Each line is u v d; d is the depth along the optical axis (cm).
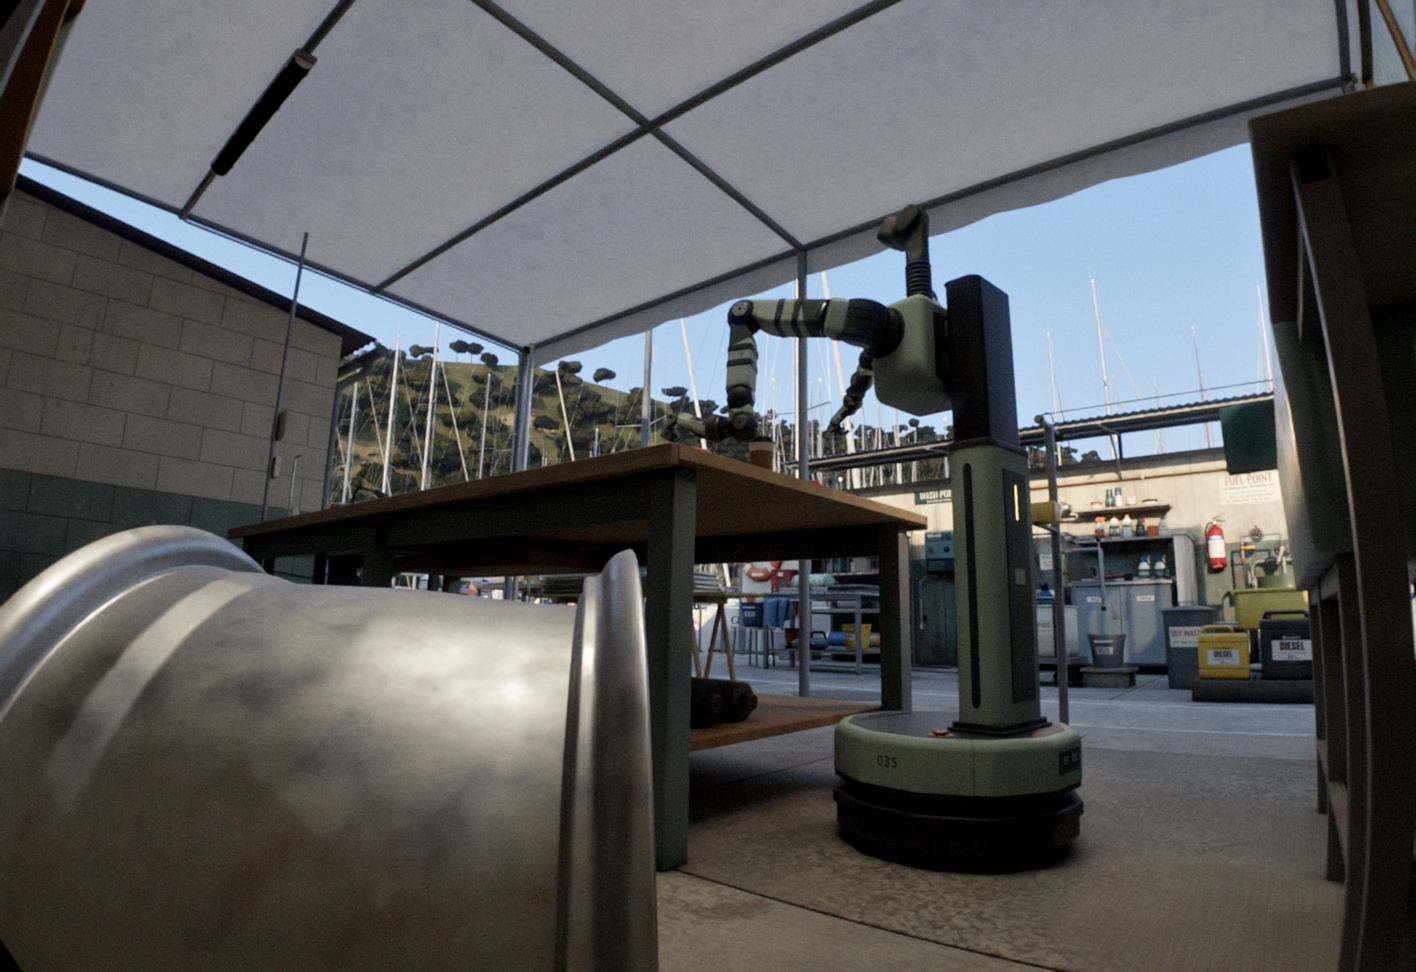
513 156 379.0
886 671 215.9
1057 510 286.4
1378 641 42.1
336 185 403.2
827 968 92.5
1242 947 90.1
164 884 19.6
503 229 451.4
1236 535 652.5
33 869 18.5
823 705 217.5
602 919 20.2
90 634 26.2
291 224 445.8
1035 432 699.8
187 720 24.0
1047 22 272.6
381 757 24.5
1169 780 201.8
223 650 27.5
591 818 22.7
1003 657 143.2
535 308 555.0
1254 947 89.5
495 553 291.2
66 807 20.3
